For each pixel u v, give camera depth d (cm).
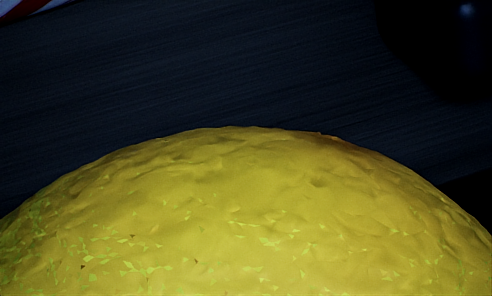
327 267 9.2
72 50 24.5
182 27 25.2
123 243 9.4
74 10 24.2
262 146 10.6
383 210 9.9
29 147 25.0
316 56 26.6
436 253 9.7
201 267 9.1
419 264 9.5
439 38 23.3
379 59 27.2
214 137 10.9
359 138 27.8
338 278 9.1
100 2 24.3
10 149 24.8
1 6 22.6
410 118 28.1
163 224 9.5
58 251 9.6
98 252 9.4
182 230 9.4
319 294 9.0
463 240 10.2
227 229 9.4
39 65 24.4
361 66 27.1
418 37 24.3
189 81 25.7
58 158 25.3
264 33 25.9
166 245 9.3
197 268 9.1
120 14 24.6
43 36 24.2
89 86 25.0
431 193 10.8
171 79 25.6
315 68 26.7
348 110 27.4
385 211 9.9
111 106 25.3
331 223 9.5
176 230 9.4
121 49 24.9
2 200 25.2
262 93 26.5
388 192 10.2
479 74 23.2
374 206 9.9
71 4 24.1
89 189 10.3
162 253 9.3
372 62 27.2
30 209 10.6
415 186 10.7
